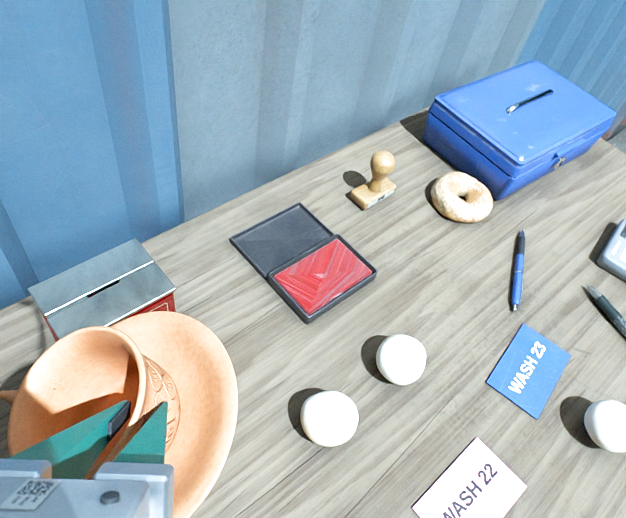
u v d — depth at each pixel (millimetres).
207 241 615
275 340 545
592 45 1335
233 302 567
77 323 427
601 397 558
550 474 497
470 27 817
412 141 793
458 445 502
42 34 410
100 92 478
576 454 513
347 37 664
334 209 678
